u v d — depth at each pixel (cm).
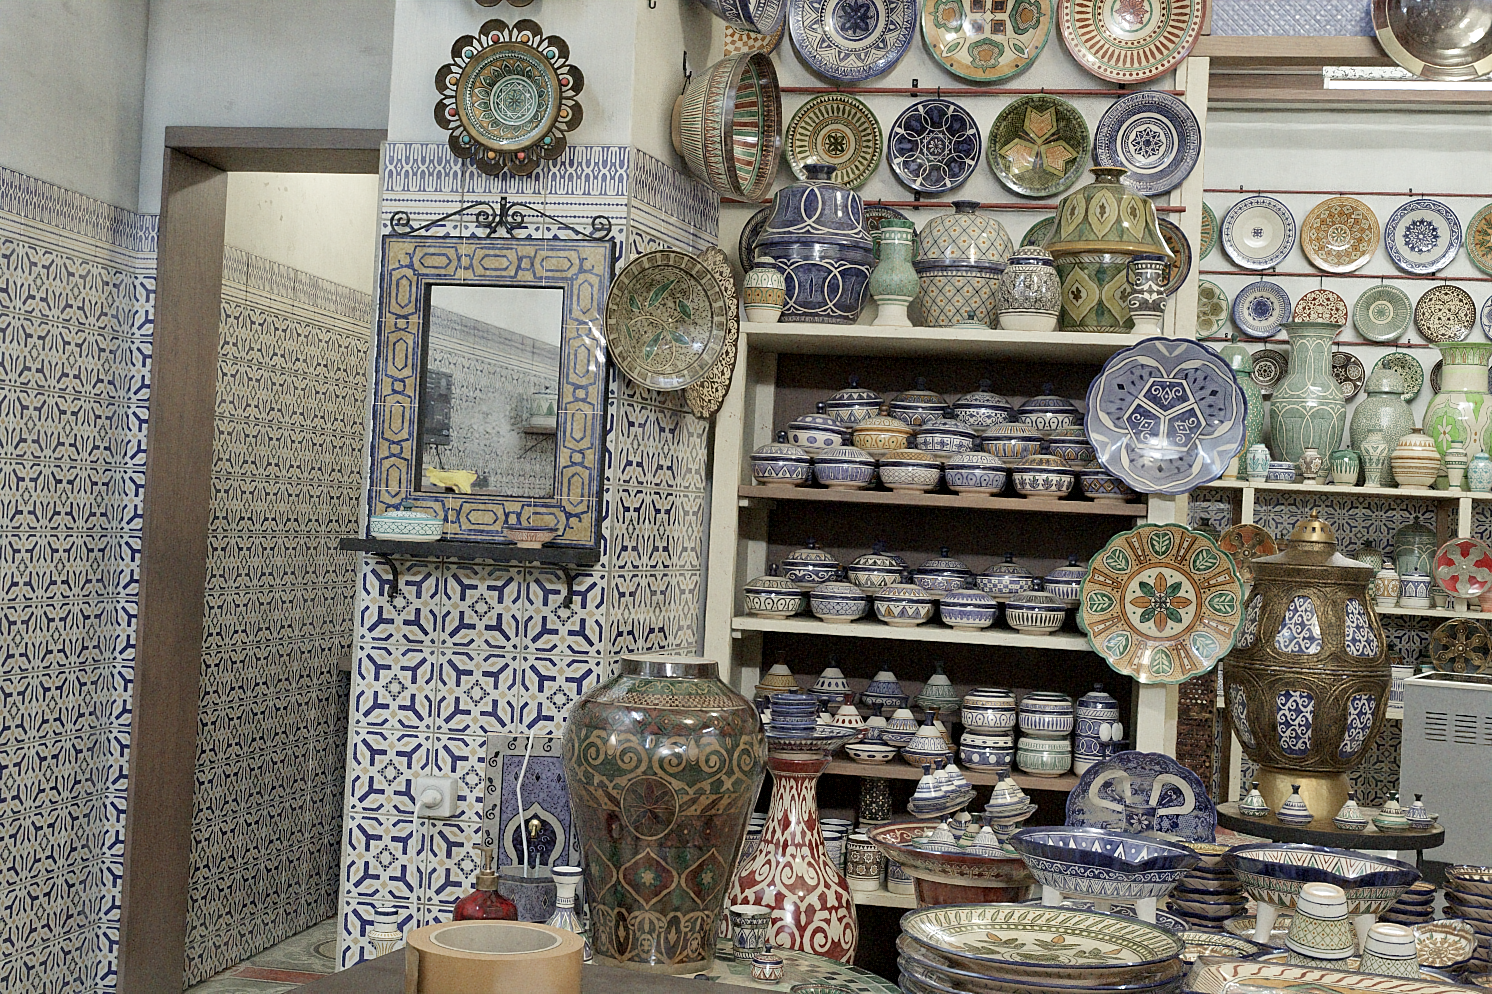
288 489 529.3
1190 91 396.0
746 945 295.7
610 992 124.2
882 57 403.4
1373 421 859.5
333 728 570.4
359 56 430.8
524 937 120.2
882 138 402.1
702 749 278.1
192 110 437.9
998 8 402.1
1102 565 352.7
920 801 261.5
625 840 280.0
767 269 373.3
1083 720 362.3
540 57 325.6
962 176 400.7
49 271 401.9
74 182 411.7
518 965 111.6
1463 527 835.8
